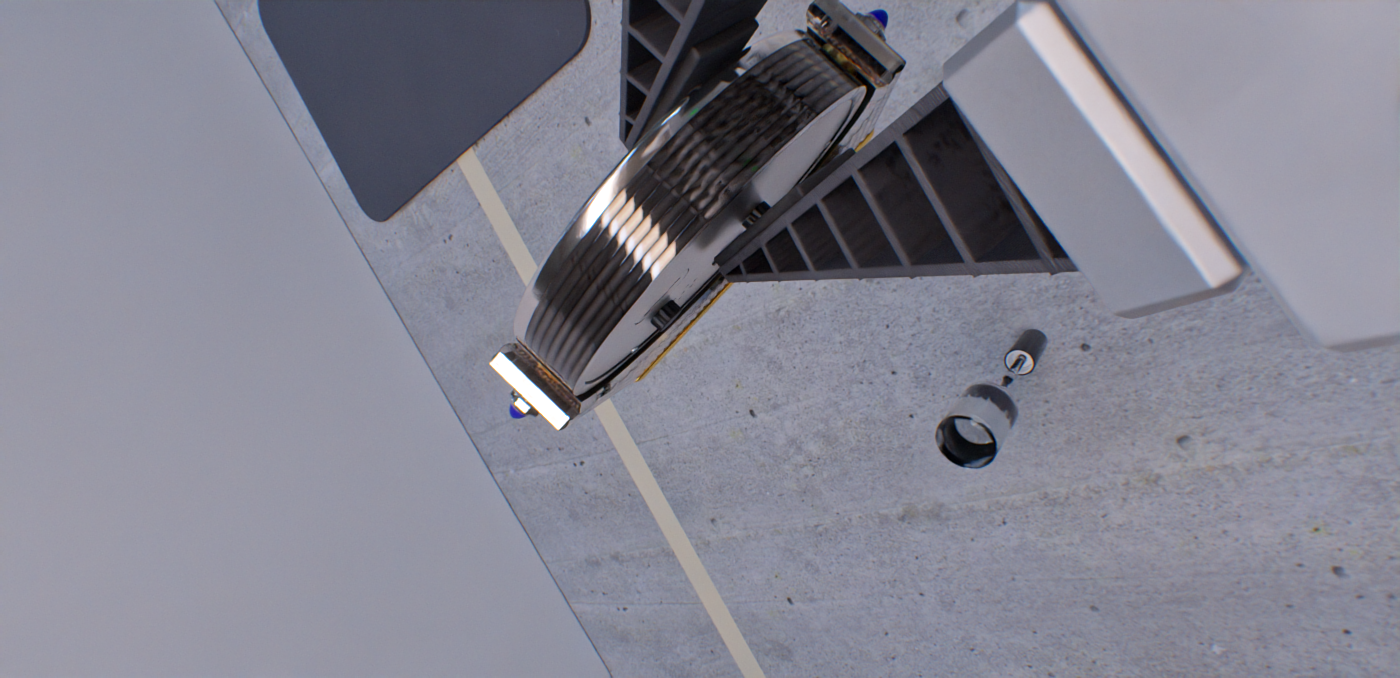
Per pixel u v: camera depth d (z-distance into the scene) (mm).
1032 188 64
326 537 553
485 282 554
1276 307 273
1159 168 56
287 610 522
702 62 101
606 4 395
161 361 519
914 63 314
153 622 472
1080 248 63
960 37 300
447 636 588
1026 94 59
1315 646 311
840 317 385
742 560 504
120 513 478
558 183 468
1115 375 315
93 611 456
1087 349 318
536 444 598
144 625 469
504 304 550
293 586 529
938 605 420
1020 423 349
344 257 630
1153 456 319
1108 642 366
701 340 448
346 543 561
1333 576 297
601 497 573
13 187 496
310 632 527
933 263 84
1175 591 336
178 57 591
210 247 563
